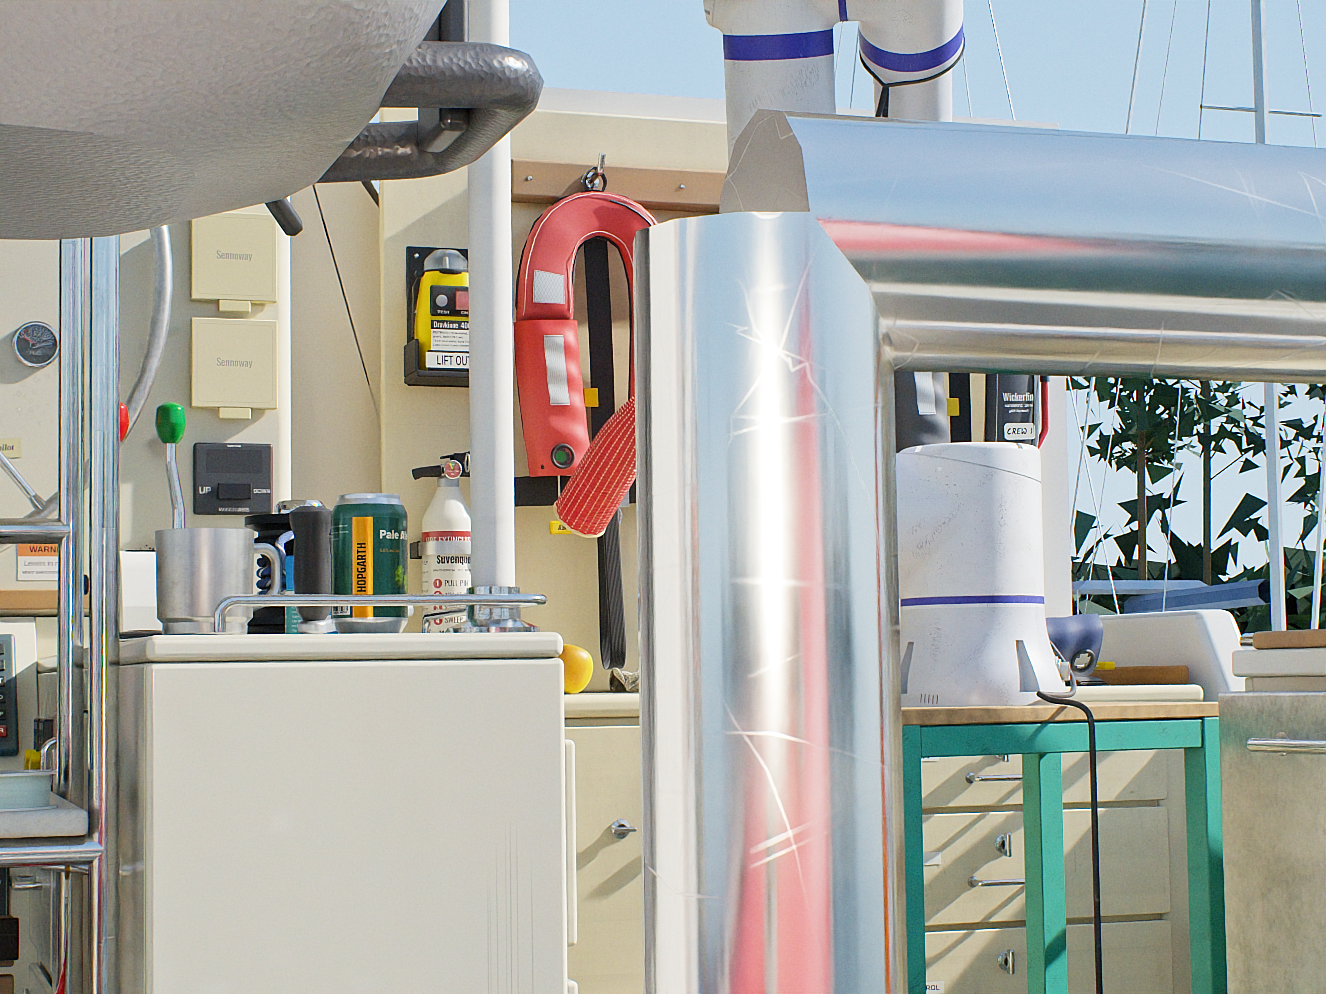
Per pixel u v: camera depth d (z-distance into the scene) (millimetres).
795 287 210
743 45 2418
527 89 630
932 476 2519
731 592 209
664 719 213
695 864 209
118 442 1936
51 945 2634
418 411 3494
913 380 3647
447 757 1941
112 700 1915
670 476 213
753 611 208
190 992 1860
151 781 1863
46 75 544
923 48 2448
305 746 1904
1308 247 228
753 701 207
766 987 206
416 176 713
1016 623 2500
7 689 3039
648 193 3590
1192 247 224
